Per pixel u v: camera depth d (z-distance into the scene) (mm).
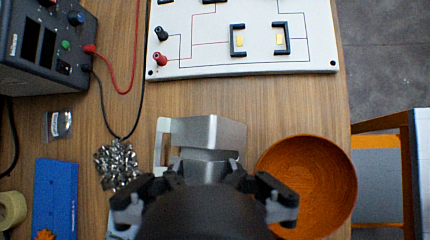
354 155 782
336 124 274
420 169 266
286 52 270
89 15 328
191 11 308
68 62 294
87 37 329
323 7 272
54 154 355
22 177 367
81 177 339
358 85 1090
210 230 73
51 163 331
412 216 278
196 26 304
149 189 189
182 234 72
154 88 326
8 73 243
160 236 74
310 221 246
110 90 341
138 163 321
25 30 225
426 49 1031
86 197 335
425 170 265
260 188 191
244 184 195
